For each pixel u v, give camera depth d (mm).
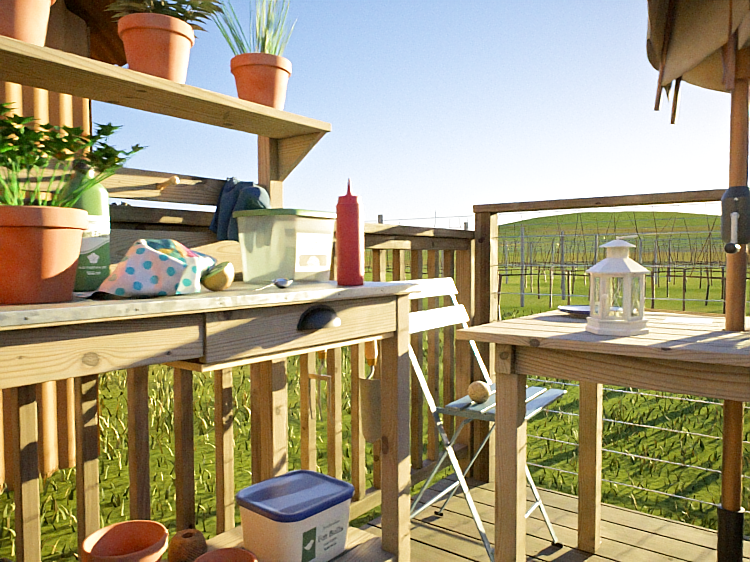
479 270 2315
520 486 1312
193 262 865
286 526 1111
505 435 1307
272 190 1413
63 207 744
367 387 1303
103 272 981
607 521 1986
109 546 1070
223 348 849
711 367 1056
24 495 1064
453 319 1868
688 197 1846
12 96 2354
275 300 896
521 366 1279
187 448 1336
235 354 866
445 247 2204
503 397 1307
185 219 1281
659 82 1293
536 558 1746
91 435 1159
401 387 1206
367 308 1113
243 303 847
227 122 1240
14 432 1066
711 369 1056
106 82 955
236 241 1230
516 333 1256
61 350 672
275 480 1285
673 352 1049
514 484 1298
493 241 2305
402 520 1220
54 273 717
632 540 1849
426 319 1733
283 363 1455
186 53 1074
